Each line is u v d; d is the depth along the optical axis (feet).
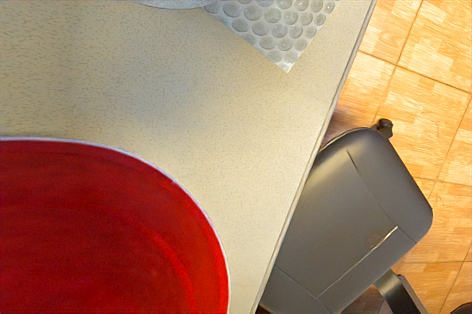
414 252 4.865
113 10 0.657
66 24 0.639
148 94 0.720
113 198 0.184
